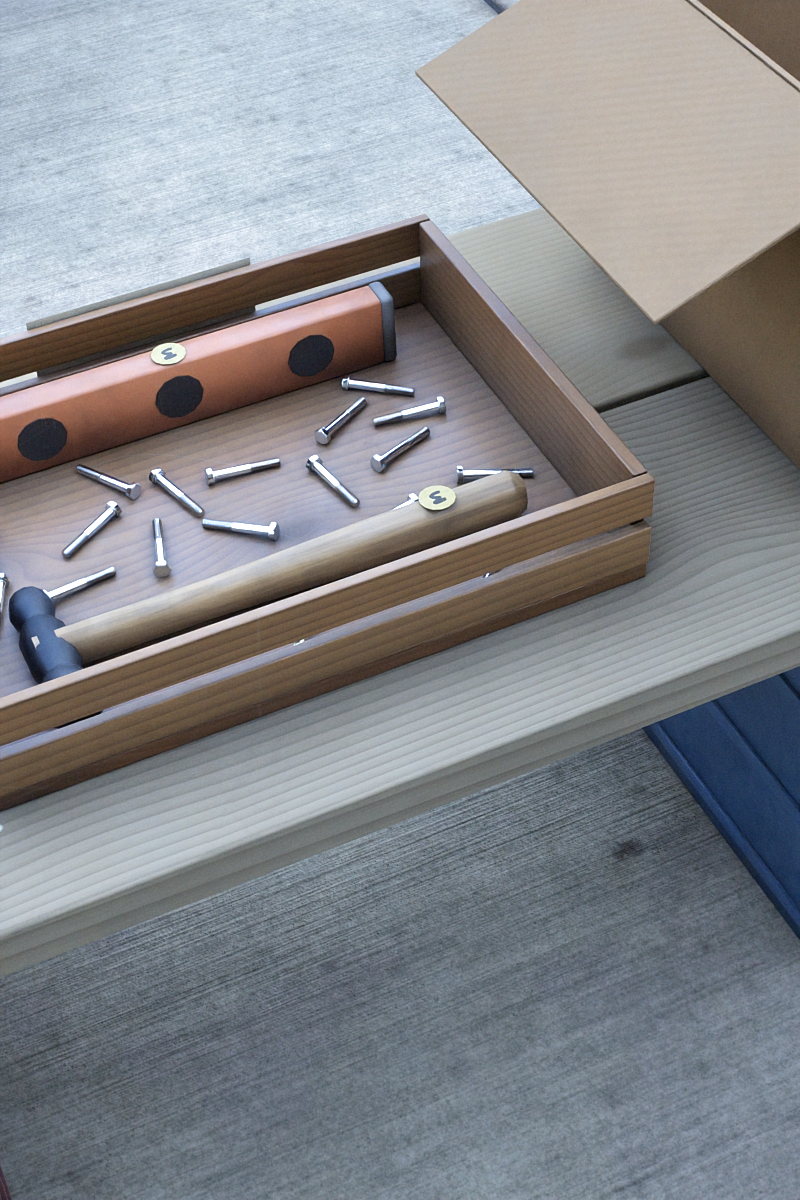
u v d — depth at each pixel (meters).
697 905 1.437
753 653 1.046
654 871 1.462
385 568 0.986
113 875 0.946
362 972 1.406
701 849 1.475
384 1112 1.322
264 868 0.980
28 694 0.932
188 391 1.160
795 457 1.142
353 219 2.122
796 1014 1.365
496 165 2.191
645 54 1.069
